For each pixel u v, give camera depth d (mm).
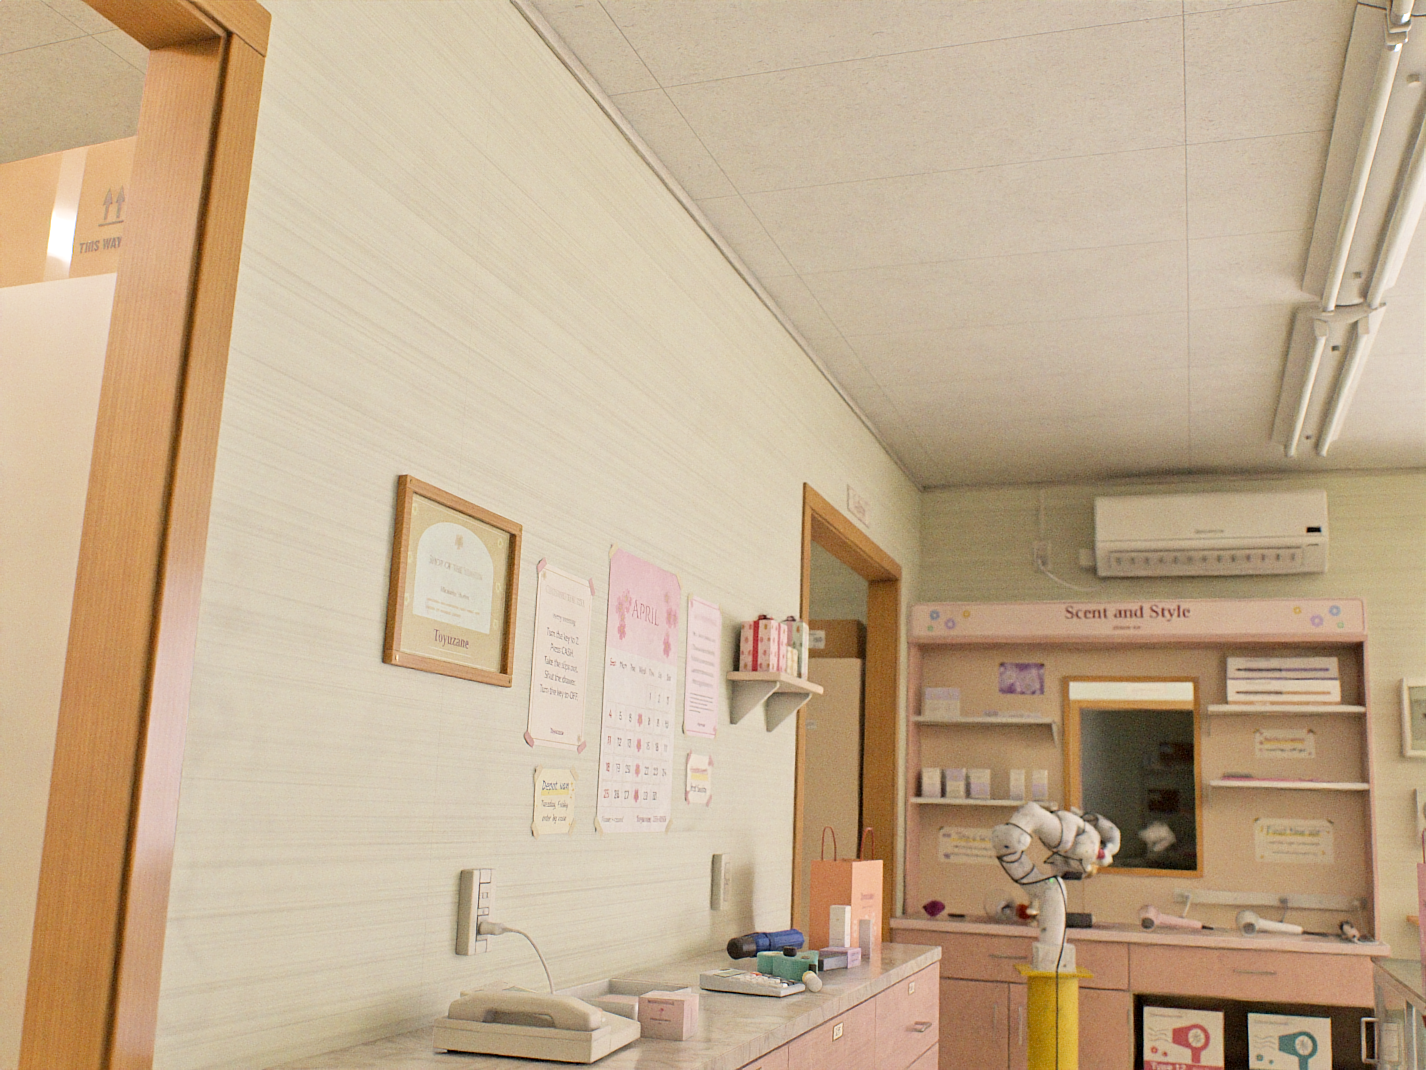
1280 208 2813
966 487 5297
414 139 1864
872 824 4713
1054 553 5147
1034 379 4000
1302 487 4894
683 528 2829
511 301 2126
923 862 5064
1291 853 4652
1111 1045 4328
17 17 2269
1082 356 3782
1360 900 4532
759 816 3270
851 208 2909
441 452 1914
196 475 1417
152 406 1407
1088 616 4808
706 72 2386
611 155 2519
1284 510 4697
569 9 2207
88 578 1390
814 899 3044
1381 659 4694
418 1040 1719
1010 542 5211
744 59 2339
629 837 2514
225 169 1470
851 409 4283
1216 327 3513
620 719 2485
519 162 2163
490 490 2047
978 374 3976
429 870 1851
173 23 1458
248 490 1513
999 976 4485
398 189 1823
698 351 2946
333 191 1680
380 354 1773
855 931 3025
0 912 1404
